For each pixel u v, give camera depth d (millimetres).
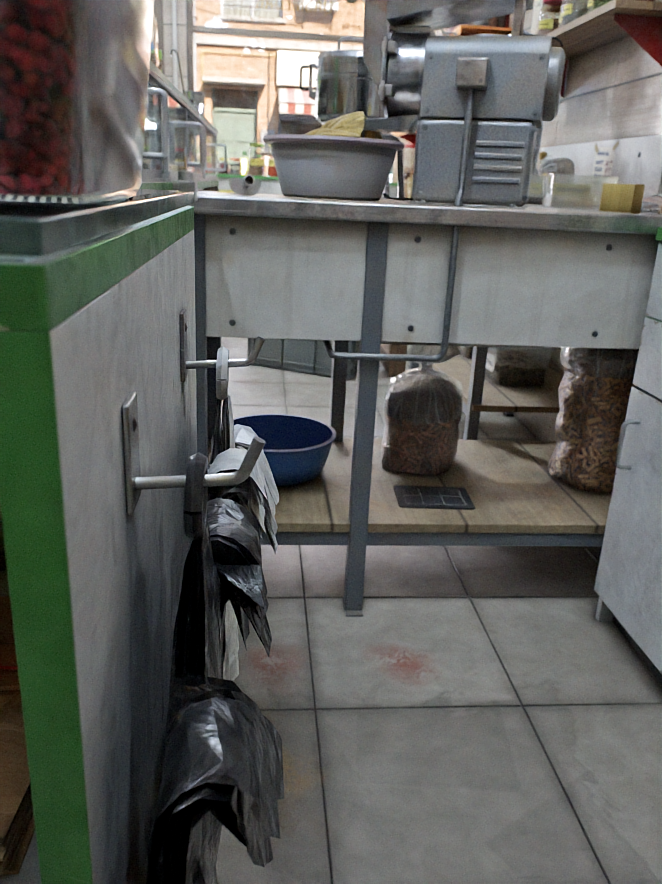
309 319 1505
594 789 1250
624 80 2337
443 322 1530
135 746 367
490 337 1549
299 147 1494
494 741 1347
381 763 1283
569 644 1649
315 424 2003
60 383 219
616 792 1246
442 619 1721
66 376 225
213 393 2107
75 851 267
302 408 3265
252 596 390
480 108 1433
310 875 1070
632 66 2287
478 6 1429
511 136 1433
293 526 1653
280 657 1555
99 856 285
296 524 1652
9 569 228
